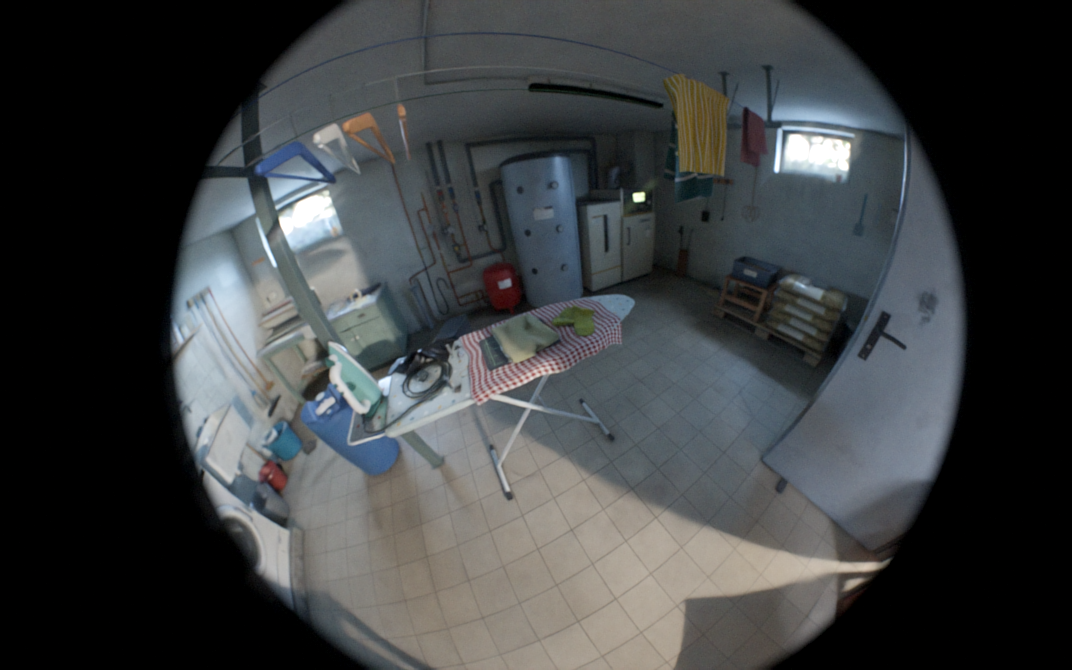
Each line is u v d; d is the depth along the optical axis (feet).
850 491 1.869
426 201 7.357
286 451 3.843
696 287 9.974
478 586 2.441
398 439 4.876
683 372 5.884
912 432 1.047
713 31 1.616
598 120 7.094
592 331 3.001
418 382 2.520
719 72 2.839
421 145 6.229
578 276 9.313
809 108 3.067
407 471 4.171
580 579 2.540
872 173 2.975
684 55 2.484
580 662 1.447
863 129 2.514
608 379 6.035
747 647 1.037
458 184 7.648
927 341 0.910
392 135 4.471
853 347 1.843
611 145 9.783
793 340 5.555
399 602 1.971
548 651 1.613
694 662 1.134
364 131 3.523
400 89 2.533
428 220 7.709
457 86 3.131
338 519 2.995
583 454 4.383
